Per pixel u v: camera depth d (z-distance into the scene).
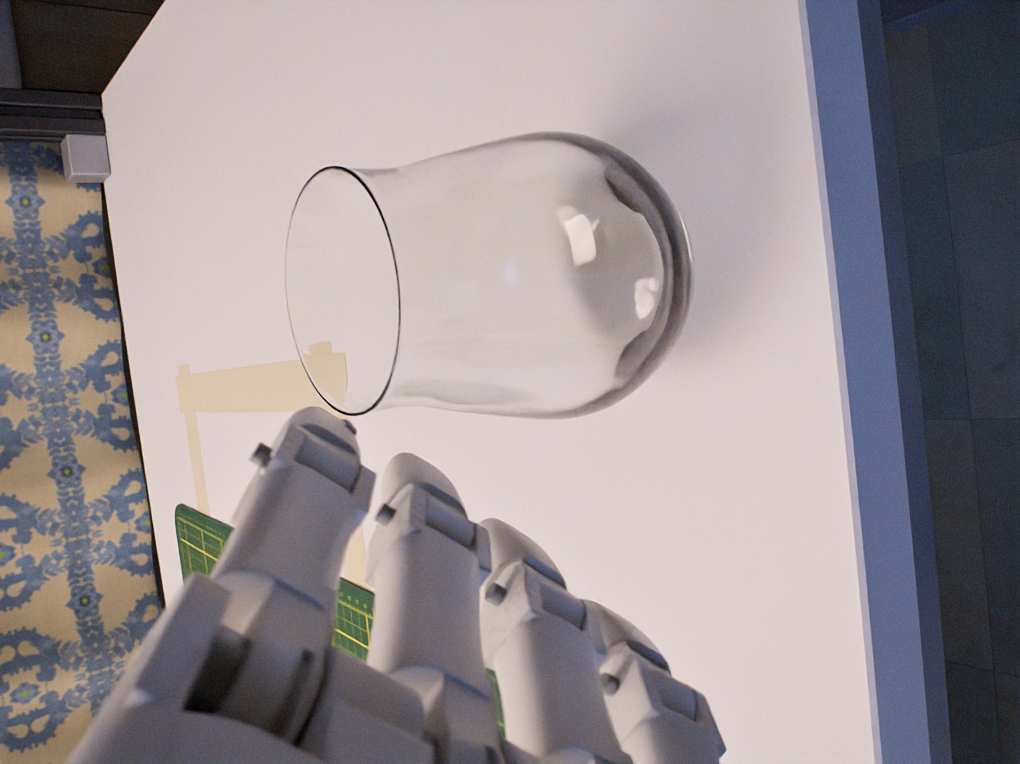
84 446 0.825
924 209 0.946
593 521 0.305
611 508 0.297
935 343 0.957
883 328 0.233
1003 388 0.903
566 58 0.285
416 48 0.356
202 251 0.610
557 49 0.288
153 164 0.681
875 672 0.224
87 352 0.832
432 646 0.087
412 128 0.366
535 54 0.297
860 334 0.225
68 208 0.825
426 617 0.092
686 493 0.268
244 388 0.576
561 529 0.321
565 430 0.311
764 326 0.236
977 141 0.891
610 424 0.291
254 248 0.529
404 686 0.076
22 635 0.785
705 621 0.268
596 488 0.302
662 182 0.259
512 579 0.122
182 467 0.728
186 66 0.588
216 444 0.643
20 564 0.783
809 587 0.235
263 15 0.475
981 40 0.873
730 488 0.253
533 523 0.334
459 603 0.100
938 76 0.913
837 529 0.226
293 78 0.454
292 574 0.081
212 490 0.667
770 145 0.227
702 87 0.242
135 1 1.500
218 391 0.621
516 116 0.310
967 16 0.881
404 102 0.369
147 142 0.687
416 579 0.100
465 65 0.330
